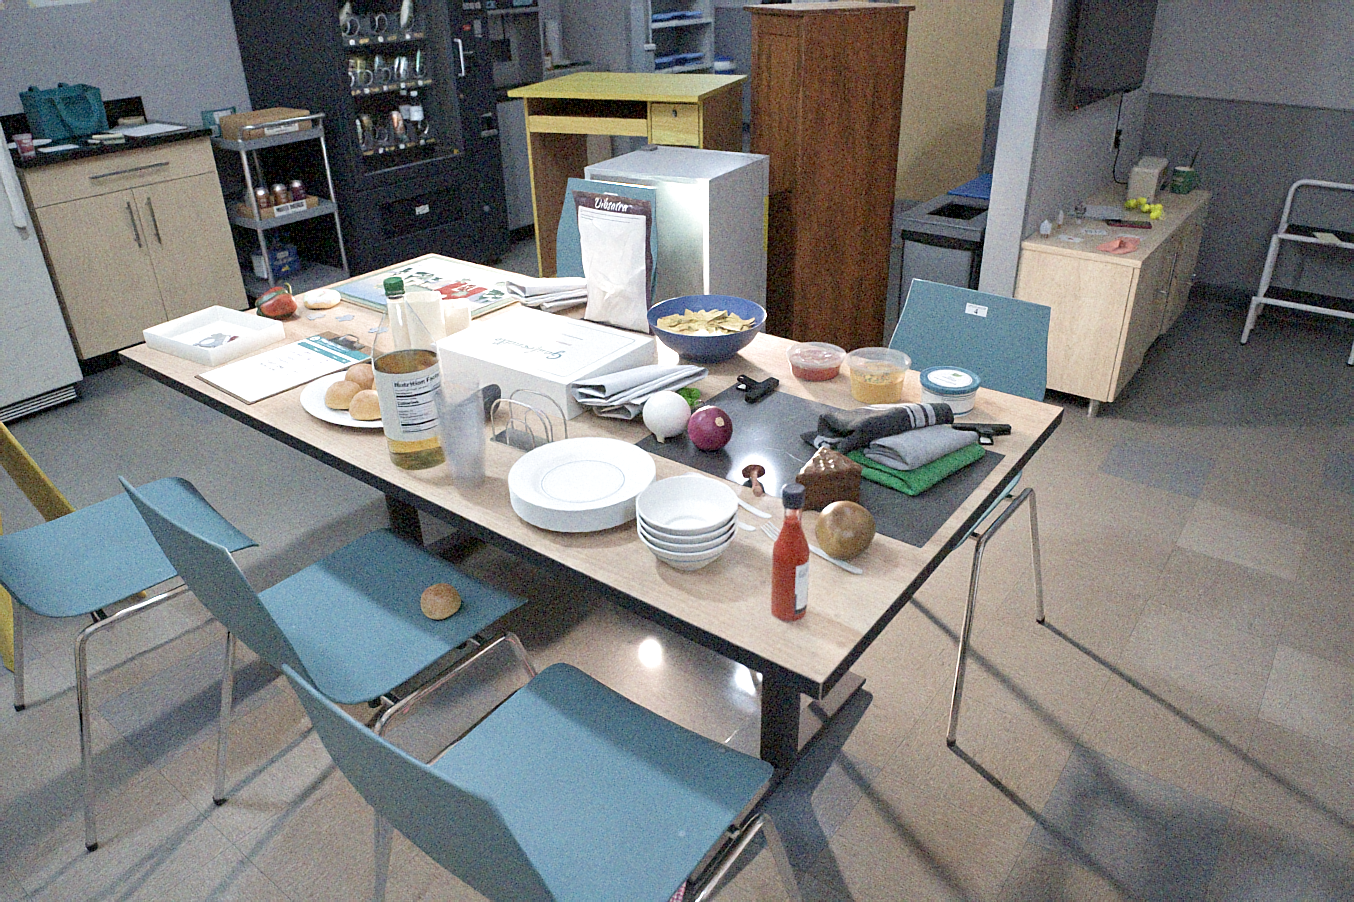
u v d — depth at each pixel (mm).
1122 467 2984
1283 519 2692
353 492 2944
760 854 1730
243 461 3142
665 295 3206
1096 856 1703
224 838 1776
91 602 1707
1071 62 3115
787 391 1793
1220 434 3171
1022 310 2045
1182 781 1851
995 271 3256
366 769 1044
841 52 3229
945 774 1888
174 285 3940
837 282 3637
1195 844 1717
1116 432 3200
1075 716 2021
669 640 2281
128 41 4037
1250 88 3889
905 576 1259
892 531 1355
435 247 4692
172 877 1698
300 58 4135
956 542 1366
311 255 4706
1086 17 2884
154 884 1684
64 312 3653
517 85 5322
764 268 3454
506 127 5100
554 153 4179
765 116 3494
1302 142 3848
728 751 1373
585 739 1395
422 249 4631
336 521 2793
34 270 3312
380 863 1351
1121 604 2363
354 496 2922
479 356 1790
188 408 3529
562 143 4236
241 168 4611
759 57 3440
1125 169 4137
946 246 3391
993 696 2083
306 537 2718
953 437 1501
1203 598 2374
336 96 4079
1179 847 1713
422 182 4521
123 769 1933
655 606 1214
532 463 1460
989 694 2089
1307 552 2541
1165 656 2184
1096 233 3249
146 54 4111
